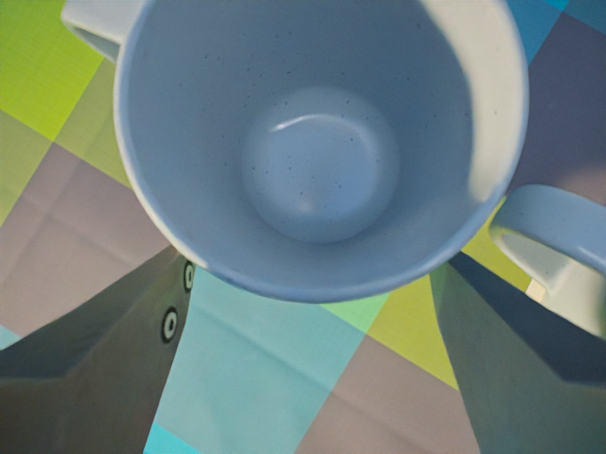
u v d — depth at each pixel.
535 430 0.080
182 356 0.190
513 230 0.114
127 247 0.192
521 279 0.185
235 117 0.161
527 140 0.187
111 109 0.194
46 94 0.195
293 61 0.157
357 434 0.186
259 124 0.180
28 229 0.194
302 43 0.148
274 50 0.147
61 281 0.192
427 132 0.145
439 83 0.128
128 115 0.097
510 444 0.089
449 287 0.110
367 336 0.187
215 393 0.189
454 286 0.107
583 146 0.186
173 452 0.189
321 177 0.183
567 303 0.139
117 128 0.096
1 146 0.195
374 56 0.147
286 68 0.160
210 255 0.096
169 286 0.109
